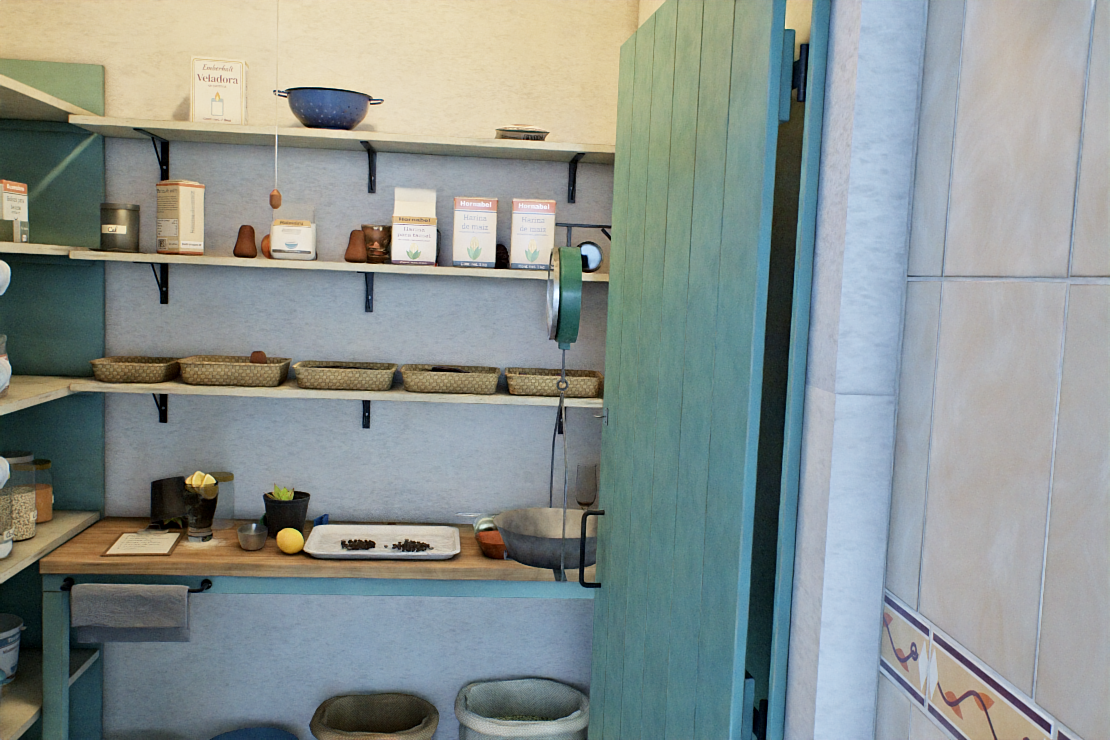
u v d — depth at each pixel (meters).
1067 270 0.750
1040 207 0.787
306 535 2.737
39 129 2.712
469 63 2.822
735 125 1.260
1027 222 0.805
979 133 0.887
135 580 2.466
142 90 2.764
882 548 1.053
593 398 2.701
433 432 2.909
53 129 2.714
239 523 2.835
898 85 1.014
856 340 1.034
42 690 2.474
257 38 2.774
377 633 2.951
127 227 2.611
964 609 0.884
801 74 1.147
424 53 2.811
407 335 2.878
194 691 2.925
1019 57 0.827
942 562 0.927
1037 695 0.770
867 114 1.014
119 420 2.839
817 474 1.080
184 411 2.851
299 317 2.851
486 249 2.704
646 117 1.722
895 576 1.026
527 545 2.191
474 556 2.600
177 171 2.790
